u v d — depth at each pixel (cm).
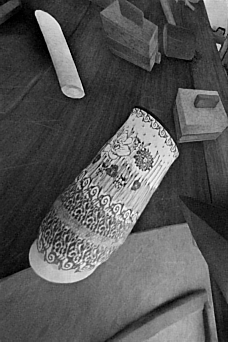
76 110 18.8
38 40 22.4
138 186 10.2
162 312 12.0
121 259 12.9
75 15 28.2
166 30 28.3
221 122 19.5
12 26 22.2
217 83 35.2
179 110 20.2
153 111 23.2
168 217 16.0
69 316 11.2
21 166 14.7
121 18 23.7
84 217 8.4
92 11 30.8
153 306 12.3
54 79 20.1
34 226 13.0
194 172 20.0
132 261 13.0
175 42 29.1
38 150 15.6
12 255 12.2
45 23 21.5
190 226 5.5
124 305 11.9
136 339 11.2
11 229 12.8
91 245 8.4
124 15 23.9
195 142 22.9
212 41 47.6
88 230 8.3
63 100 19.0
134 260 13.1
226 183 21.0
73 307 11.4
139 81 25.7
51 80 19.9
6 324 10.8
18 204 13.4
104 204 8.8
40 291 11.4
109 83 23.0
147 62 26.4
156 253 13.7
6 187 13.8
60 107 18.4
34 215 13.3
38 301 11.2
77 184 9.3
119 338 11.0
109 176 9.4
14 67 19.3
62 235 8.0
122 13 23.7
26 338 10.7
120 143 10.6
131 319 11.8
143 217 15.2
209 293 13.9
